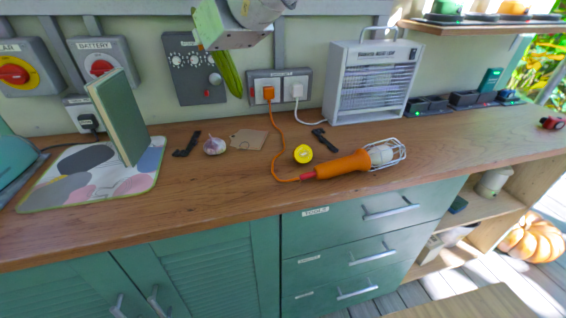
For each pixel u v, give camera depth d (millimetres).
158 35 627
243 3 307
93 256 450
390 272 955
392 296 1186
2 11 504
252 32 373
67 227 438
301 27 717
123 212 469
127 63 597
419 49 703
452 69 979
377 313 1122
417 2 773
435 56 917
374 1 709
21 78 537
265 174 575
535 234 1293
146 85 689
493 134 766
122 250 463
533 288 1236
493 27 679
